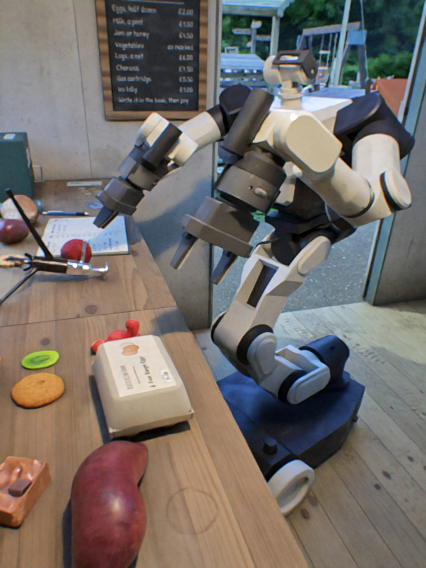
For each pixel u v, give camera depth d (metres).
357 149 0.913
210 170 2.006
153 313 0.863
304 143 0.618
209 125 1.239
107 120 1.785
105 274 0.967
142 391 0.547
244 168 0.628
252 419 1.576
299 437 1.503
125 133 1.828
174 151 0.966
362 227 4.072
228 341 1.314
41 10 1.556
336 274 3.122
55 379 0.651
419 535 1.368
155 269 1.050
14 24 1.554
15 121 1.695
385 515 1.427
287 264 1.331
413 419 1.826
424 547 1.333
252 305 1.365
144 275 1.019
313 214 1.203
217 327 1.351
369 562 1.289
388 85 9.654
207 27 1.709
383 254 2.539
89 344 0.762
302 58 0.990
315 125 0.614
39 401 0.616
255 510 0.483
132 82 1.733
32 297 0.910
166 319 0.844
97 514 0.395
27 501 0.468
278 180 0.644
